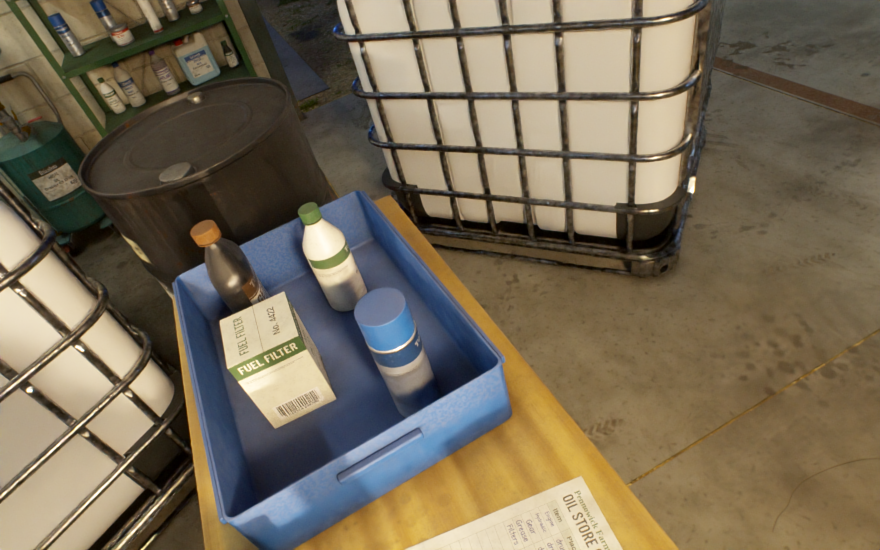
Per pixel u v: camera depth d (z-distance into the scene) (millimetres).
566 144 1811
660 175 1792
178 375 1779
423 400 731
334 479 625
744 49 3135
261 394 749
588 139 1783
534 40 1628
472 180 2123
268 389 748
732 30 3331
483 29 1638
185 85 3280
